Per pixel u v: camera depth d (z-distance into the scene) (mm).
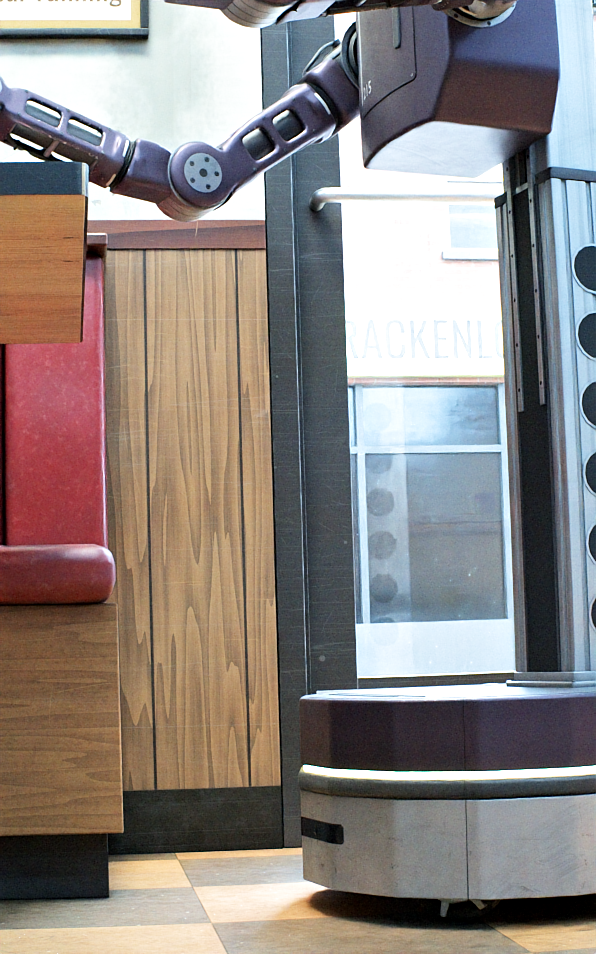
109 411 2633
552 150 2081
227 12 1769
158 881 2245
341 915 1912
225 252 2685
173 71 2705
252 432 2659
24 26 2668
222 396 2659
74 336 2067
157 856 2528
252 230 2692
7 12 2667
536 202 2093
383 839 1832
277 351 2682
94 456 2502
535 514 2097
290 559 2649
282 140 2210
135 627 2602
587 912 1852
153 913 1962
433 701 1815
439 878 1792
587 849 1775
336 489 2729
